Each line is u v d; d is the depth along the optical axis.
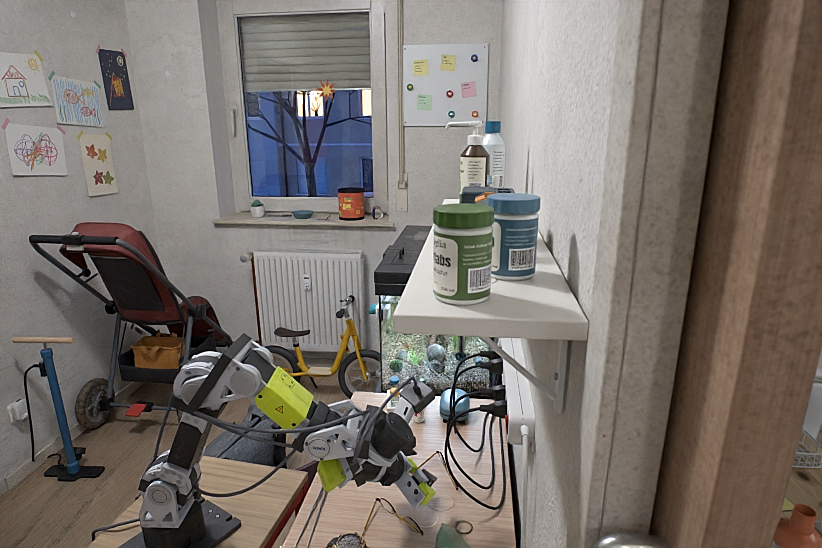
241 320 3.133
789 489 0.835
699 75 0.286
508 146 1.682
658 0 0.278
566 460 0.523
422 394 0.832
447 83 2.594
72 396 2.421
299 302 2.922
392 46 2.588
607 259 0.341
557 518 0.562
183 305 2.495
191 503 0.860
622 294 0.326
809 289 0.250
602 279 0.353
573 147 0.538
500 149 0.994
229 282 3.072
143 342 2.646
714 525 0.294
